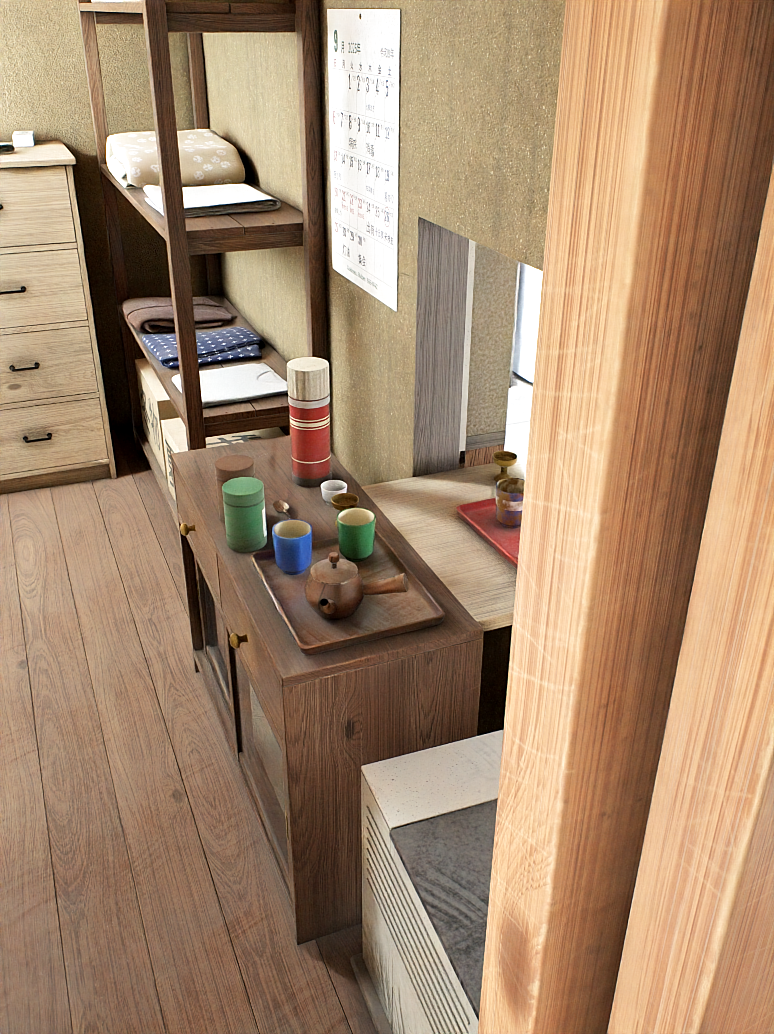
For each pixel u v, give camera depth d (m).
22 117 3.051
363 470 2.233
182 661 2.346
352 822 1.551
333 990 1.563
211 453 2.042
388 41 1.681
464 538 1.721
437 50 1.522
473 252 1.775
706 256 0.171
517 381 4.960
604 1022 0.283
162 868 1.782
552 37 1.223
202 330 2.940
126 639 2.426
